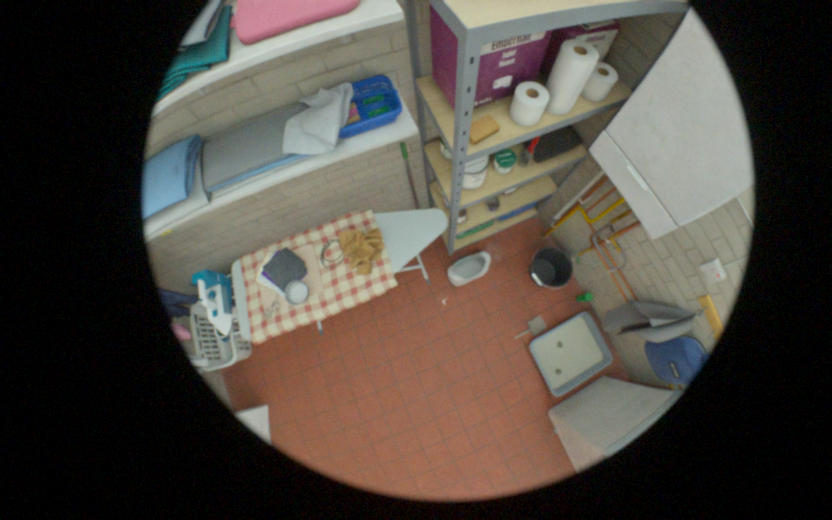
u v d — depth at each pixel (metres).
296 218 1.482
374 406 1.625
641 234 1.255
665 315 1.134
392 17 0.515
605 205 1.438
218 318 1.006
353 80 0.905
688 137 0.624
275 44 0.469
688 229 0.992
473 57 0.513
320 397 1.633
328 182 1.333
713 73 0.496
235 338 1.734
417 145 1.384
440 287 1.975
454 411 1.624
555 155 1.337
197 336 1.550
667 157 0.705
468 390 1.682
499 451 1.512
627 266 1.424
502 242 2.130
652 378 1.453
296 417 1.563
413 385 1.690
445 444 1.533
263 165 0.737
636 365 1.591
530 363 1.755
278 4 0.469
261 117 0.859
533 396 1.663
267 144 0.752
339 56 0.807
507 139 0.877
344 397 1.642
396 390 1.674
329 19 0.502
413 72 0.946
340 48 0.785
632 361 1.624
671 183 0.720
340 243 1.162
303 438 1.502
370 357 1.760
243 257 1.171
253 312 1.071
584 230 1.703
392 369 1.731
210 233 1.239
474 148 0.859
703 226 0.921
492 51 0.723
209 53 0.428
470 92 0.597
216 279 1.062
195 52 0.419
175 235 1.116
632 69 0.988
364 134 0.844
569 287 1.982
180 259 1.289
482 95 0.867
